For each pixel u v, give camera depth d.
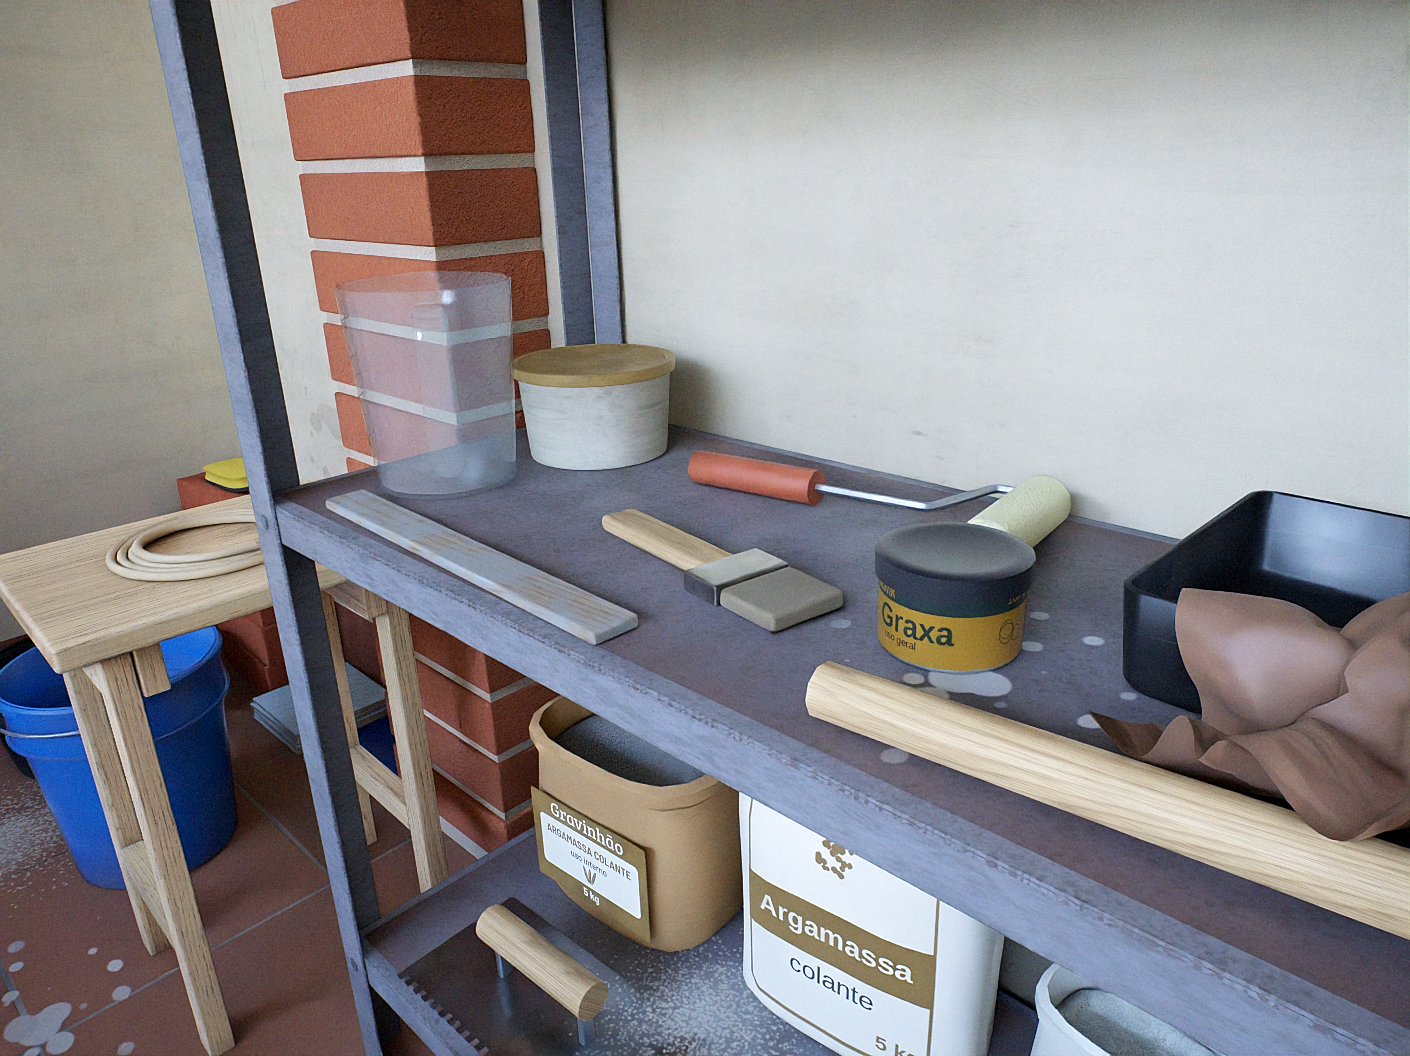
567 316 0.875
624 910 0.816
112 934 1.058
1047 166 0.585
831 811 0.373
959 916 0.626
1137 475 0.599
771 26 0.691
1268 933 0.291
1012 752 0.339
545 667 0.490
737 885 0.840
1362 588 0.487
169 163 1.457
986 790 0.360
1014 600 0.431
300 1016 0.948
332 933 1.049
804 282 0.733
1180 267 0.549
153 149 1.438
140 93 1.410
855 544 0.588
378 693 1.452
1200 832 0.298
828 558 0.569
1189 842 0.301
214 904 1.096
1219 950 0.286
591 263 0.880
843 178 0.685
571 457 0.739
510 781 1.062
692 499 0.673
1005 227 0.613
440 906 0.886
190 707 1.089
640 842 0.786
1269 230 0.514
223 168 0.643
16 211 1.336
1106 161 0.561
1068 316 0.601
